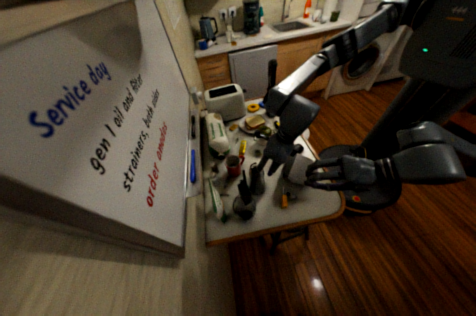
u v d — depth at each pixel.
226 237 0.622
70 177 0.159
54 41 0.172
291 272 1.087
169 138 0.442
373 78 2.155
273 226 0.625
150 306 0.250
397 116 0.893
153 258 0.282
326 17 1.657
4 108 0.122
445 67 0.552
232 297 0.925
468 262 1.003
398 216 1.217
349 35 0.531
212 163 0.762
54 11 0.175
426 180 0.321
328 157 1.344
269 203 0.686
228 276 0.938
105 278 0.186
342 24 1.605
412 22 0.591
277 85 0.407
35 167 0.133
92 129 0.197
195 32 1.929
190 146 0.609
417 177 0.325
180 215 0.406
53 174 0.145
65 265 0.150
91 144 0.191
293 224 0.612
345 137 1.786
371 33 0.572
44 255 0.137
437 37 0.542
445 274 0.982
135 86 0.320
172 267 0.339
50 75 0.161
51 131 0.150
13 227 0.122
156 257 0.291
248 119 1.028
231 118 1.068
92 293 0.169
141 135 0.304
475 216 1.152
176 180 0.429
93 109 0.205
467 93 0.648
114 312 0.188
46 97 0.153
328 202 0.656
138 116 0.308
